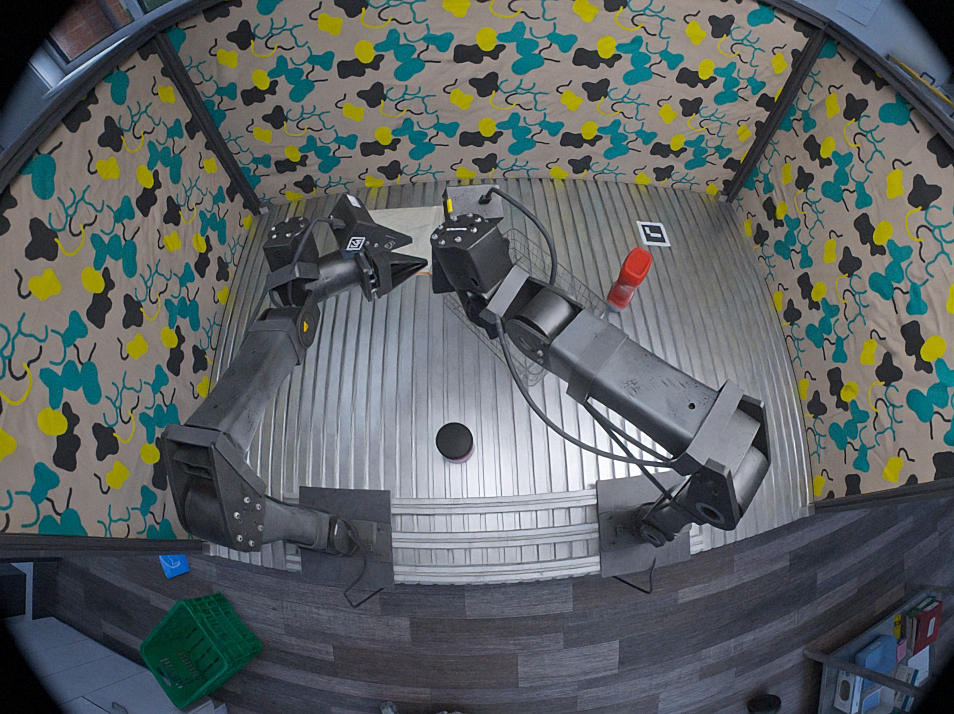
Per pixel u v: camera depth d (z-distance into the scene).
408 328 0.829
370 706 1.132
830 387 0.648
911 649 0.797
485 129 0.829
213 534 0.269
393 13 0.502
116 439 0.448
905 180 0.342
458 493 0.709
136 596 1.197
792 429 0.737
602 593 1.344
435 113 0.772
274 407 0.767
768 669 1.102
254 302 0.861
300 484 0.708
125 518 0.431
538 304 0.381
